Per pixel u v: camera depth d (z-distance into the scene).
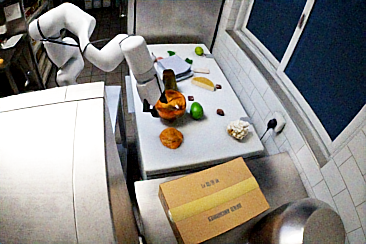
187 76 1.234
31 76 1.876
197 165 0.909
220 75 1.312
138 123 0.980
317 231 0.480
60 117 0.252
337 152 0.726
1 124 0.223
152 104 0.703
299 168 0.903
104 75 2.454
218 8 1.413
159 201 0.753
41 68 2.061
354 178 0.568
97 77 2.416
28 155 0.206
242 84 1.369
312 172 0.813
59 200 0.182
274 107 1.071
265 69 1.179
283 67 1.056
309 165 0.834
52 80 2.290
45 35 0.540
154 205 0.739
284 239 0.502
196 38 1.599
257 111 1.237
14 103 0.257
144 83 0.647
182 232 0.579
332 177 0.688
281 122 0.977
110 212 0.188
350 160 0.595
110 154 0.271
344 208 0.600
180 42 1.595
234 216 0.631
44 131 0.233
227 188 0.697
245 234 0.698
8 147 0.204
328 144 0.795
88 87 0.300
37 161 0.204
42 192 0.182
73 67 0.841
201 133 0.992
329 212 0.524
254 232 0.682
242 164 0.769
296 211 0.564
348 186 0.595
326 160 0.791
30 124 0.235
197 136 0.977
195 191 0.677
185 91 1.165
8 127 0.223
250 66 1.244
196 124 1.023
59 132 0.237
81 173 0.208
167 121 1.010
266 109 1.145
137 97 1.086
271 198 0.810
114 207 0.209
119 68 2.576
